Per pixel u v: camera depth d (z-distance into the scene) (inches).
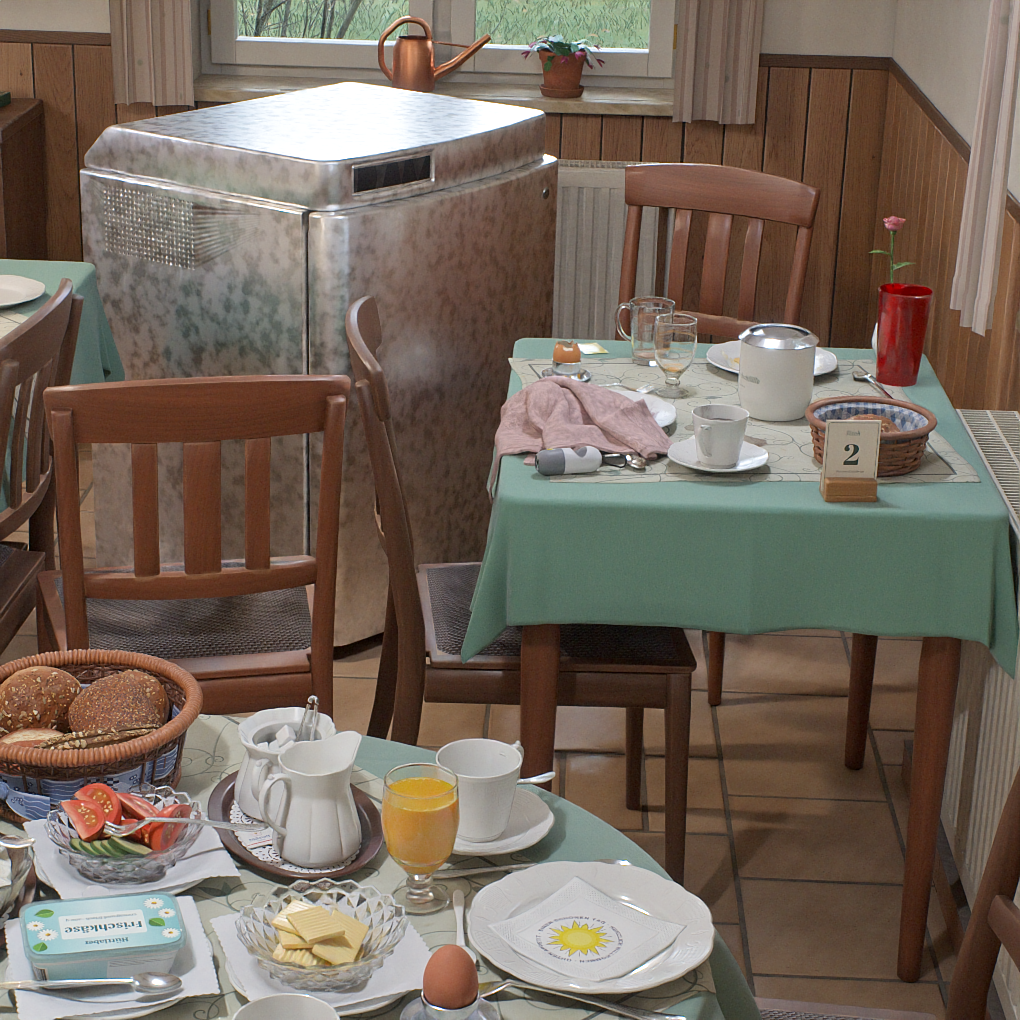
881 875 136.79
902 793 147.26
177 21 201.46
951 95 170.70
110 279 166.40
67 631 117.14
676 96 201.94
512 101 204.20
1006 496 119.53
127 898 70.86
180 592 116.71
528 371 135.87
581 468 117.37
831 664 166.98
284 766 76.02
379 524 124.36
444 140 160.64
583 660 122.75
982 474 119.58
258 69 213.03
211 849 76.60
